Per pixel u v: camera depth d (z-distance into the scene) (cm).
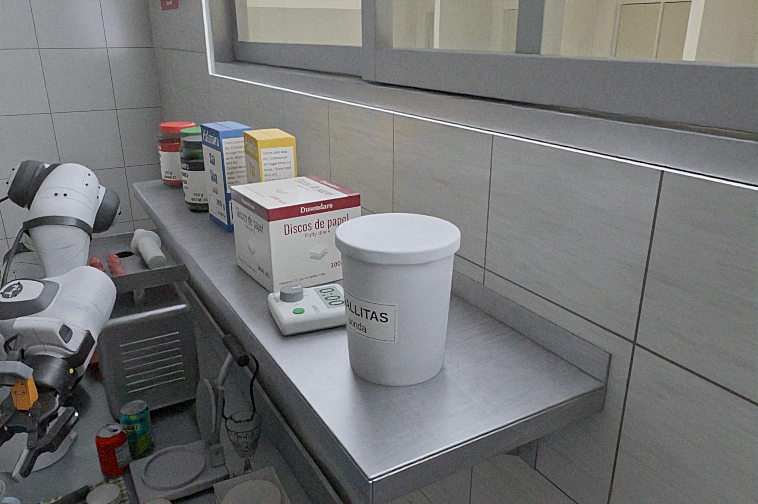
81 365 91.1
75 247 112.0
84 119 202.7
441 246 49.8
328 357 59.0
